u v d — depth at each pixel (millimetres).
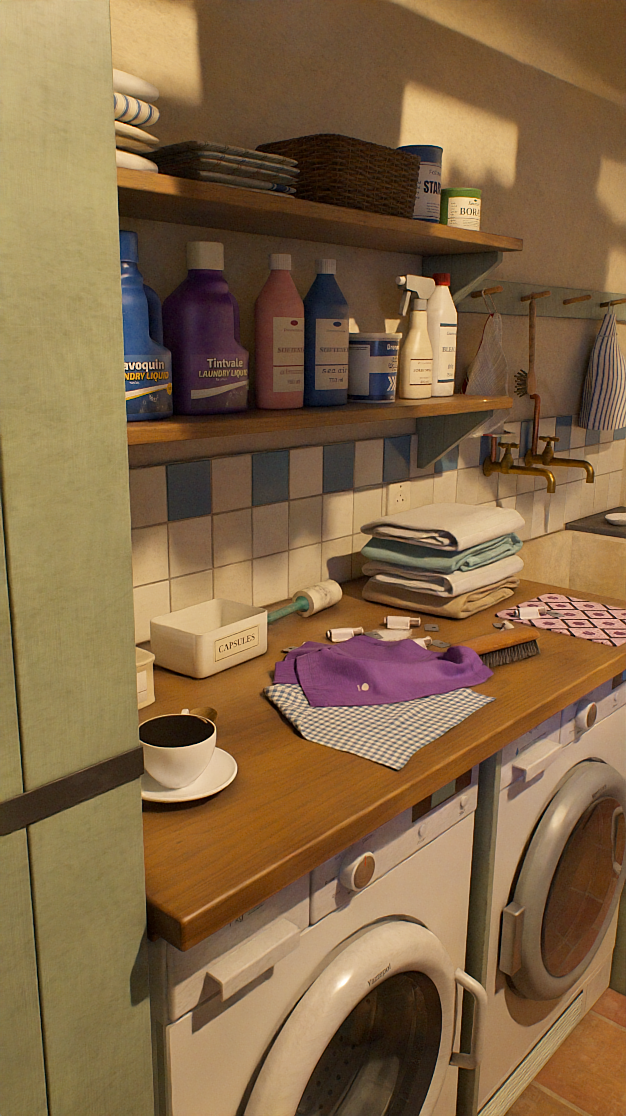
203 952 929
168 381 1286
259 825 969
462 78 1956
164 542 1537
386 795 1037
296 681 1366
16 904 721
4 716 682
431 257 1940
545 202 2311
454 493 2208
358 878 1089
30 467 662
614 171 2569
